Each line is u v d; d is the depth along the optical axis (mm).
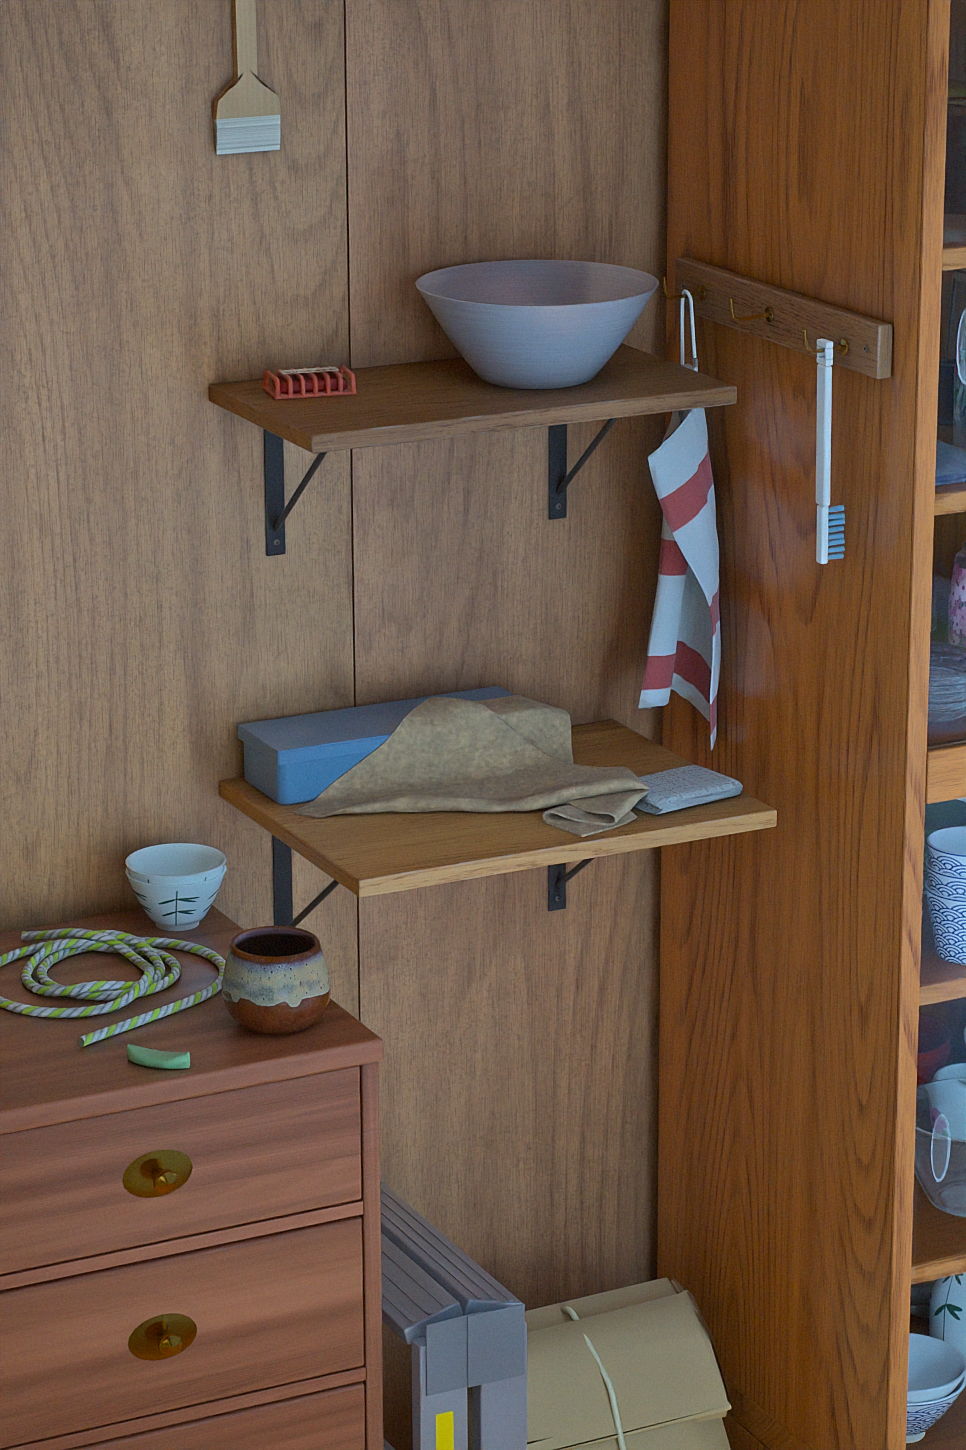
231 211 3307
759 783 3453
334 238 3357
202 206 3294
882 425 3185
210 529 3377
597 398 3276
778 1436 3589
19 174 3213
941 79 3061
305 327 3367
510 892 3615
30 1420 3077
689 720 3556
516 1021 3655
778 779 3421
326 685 3469
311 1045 3109
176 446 3342
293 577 3426
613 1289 3789
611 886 3663
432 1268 3285
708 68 3363
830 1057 3406
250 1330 3147
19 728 3346
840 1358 3463
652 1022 3726
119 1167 3053
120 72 3229
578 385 3325
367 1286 3189
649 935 3697
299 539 3419
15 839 3372
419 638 3499
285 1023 3116
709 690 3511
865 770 3285
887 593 3214
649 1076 3741
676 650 3529
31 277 3242
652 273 3507
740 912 3518
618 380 3344
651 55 3448
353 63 3322
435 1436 3224
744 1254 3601
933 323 3118
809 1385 3522
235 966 3119
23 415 3271
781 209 3284
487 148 3400
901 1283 3367
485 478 3486
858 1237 3404
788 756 3400
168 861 3401
